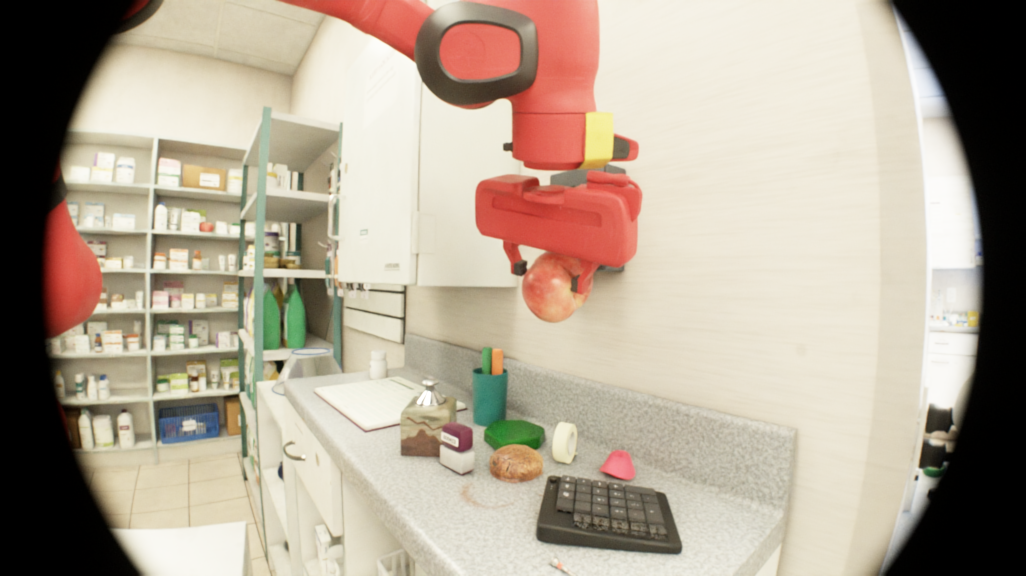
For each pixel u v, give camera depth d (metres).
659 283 0.587
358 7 0.412
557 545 0.392
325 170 2.046
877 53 0.369
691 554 0.370
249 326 1.931
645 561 0.363
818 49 0.418
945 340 2.573
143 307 2.324
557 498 0.451
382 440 0.651
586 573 0.349
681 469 0.530
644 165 0.608
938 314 2.945
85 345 2.015
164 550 0.423
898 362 0.364
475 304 0.957
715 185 0.523
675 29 0.563
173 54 2.446
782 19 0.447
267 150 1.534
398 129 0.729
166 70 2.429
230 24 2.238
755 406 0.479
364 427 0.688
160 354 2.256
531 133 0.393
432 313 1.122
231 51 2.548
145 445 2.211
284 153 2.010
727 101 0.508
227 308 2.503
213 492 2.013
